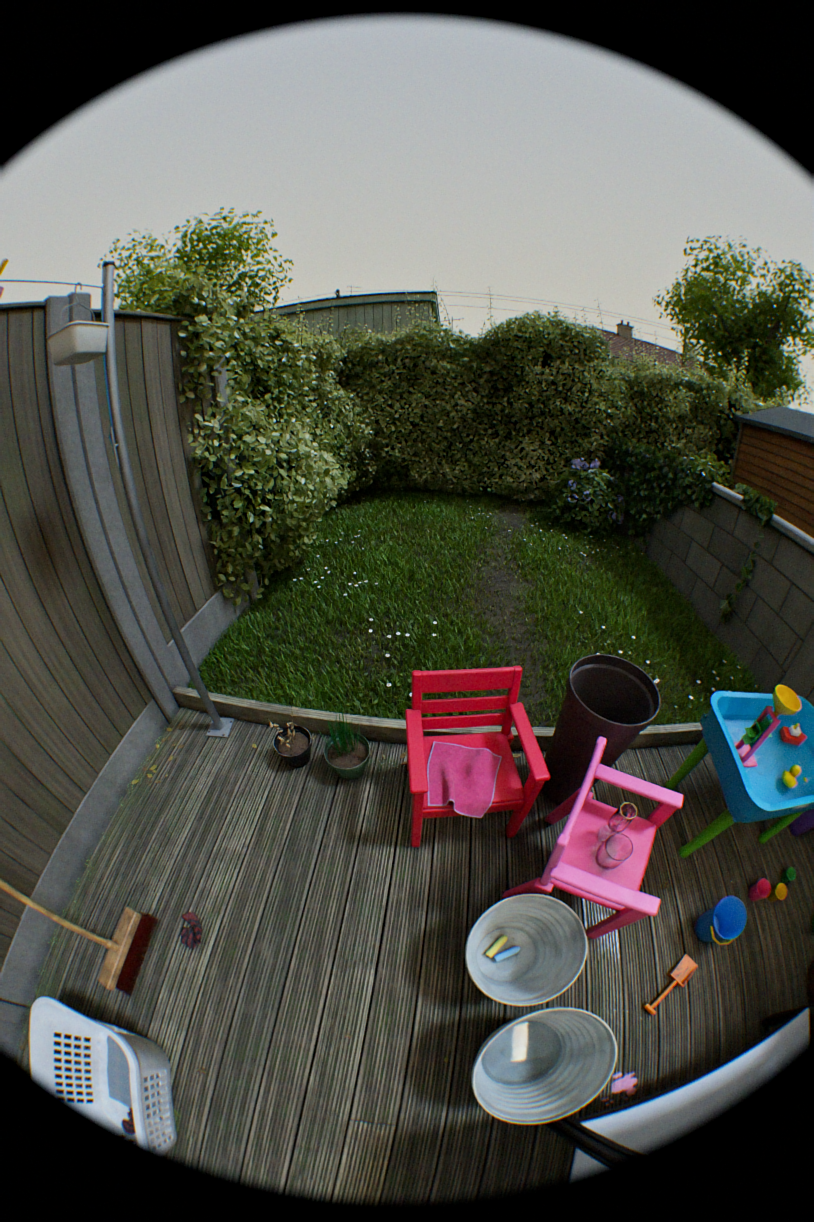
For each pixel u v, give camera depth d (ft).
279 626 6.778
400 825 3.621
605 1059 0.855
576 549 9.966
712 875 2.427
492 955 2.251
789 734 2.479
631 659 6.009
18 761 2.047
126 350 2.986
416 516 12.342
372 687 5.501
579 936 1.913
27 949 1.107
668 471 8.163
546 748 4.406
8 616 2.108
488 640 6.478
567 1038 1.306
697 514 7.216
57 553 2.712
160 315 3.240
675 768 3.865
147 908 2.354
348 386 12.913
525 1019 1.541
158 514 4.467
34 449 2.124
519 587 8.329
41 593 2.536
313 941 2.435
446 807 3.007
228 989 1.829
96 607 3.383
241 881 2.895
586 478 10.672
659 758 4.050
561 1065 1.069
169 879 2.725
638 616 6.983
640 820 2.616
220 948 2.201
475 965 2.174
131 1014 1.205
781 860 2.123
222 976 1.939
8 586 2.093
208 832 3.335
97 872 2.497
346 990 2.021
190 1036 1.247
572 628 6.789
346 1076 1.205
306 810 3.750
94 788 3.089
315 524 11.309
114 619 3.671
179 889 2.661
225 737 4.563
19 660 2.241
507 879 3.030
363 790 4.012
